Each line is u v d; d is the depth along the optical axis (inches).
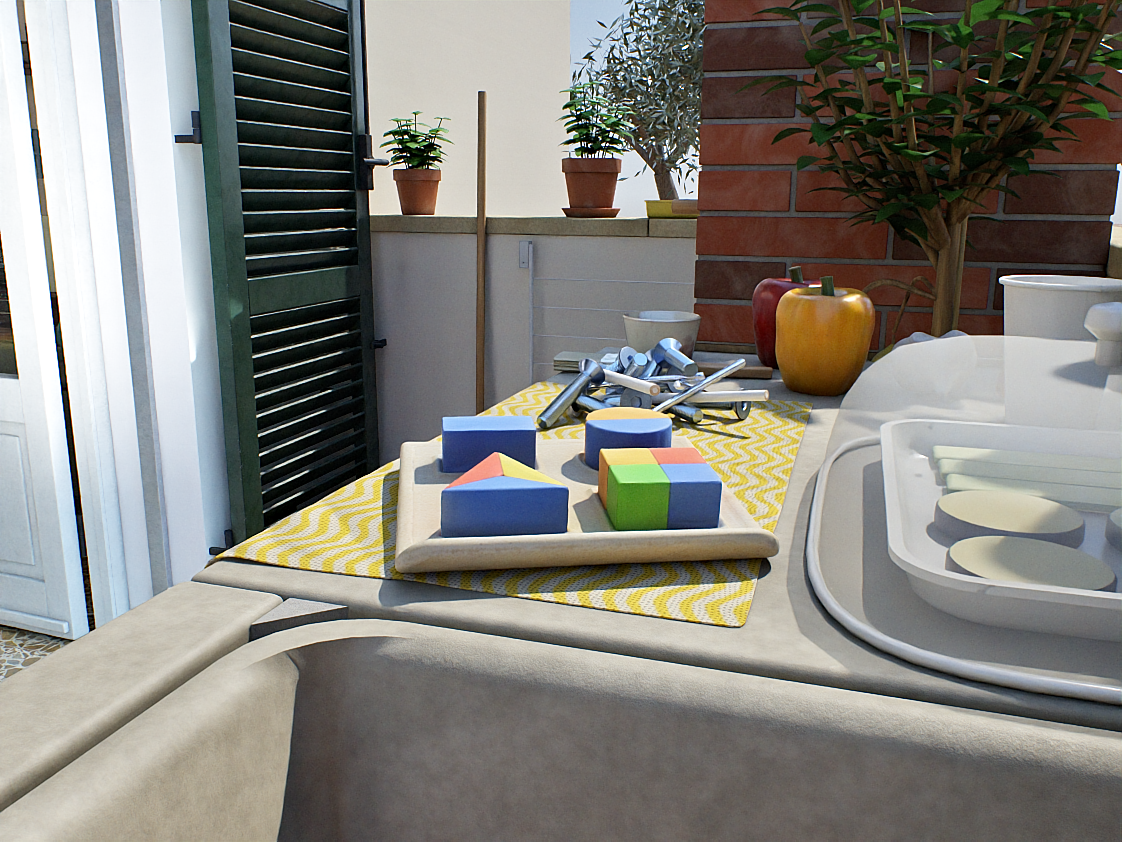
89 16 77.34
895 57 51.93
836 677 13.61
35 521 86.97
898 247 54.02
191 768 12.20
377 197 109.76
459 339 103.65
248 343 82.87
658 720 13.22
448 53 124.42
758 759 12.85
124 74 77.33
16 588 89.12
